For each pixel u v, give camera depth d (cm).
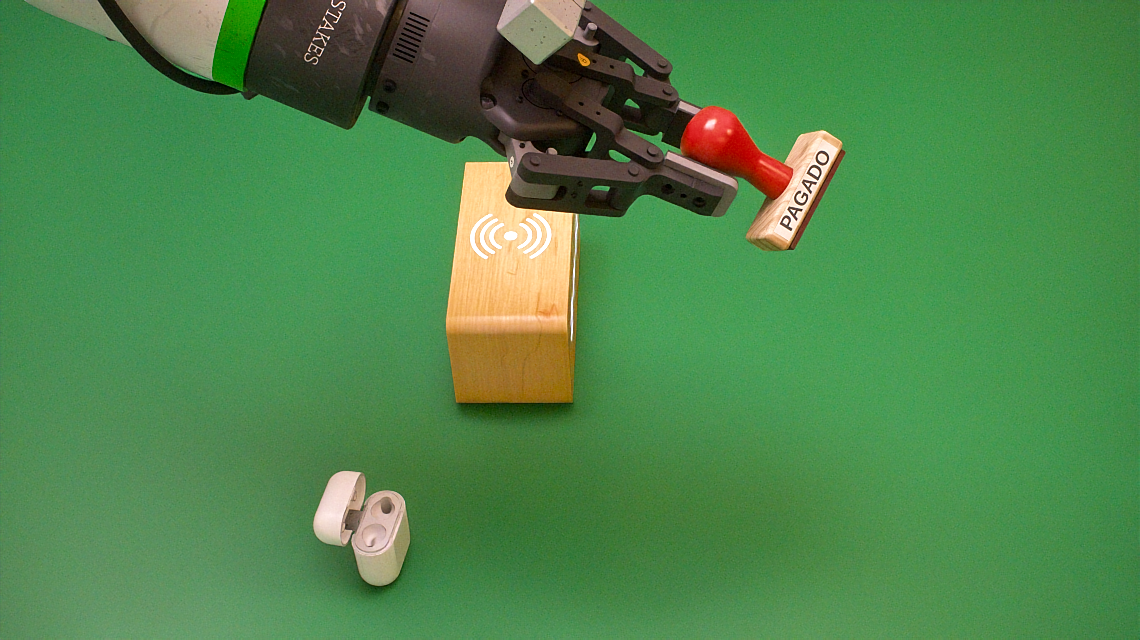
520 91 75.9
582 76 78.0
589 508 94.7
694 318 104.9
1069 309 104.1
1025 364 101.0
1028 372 100.5
